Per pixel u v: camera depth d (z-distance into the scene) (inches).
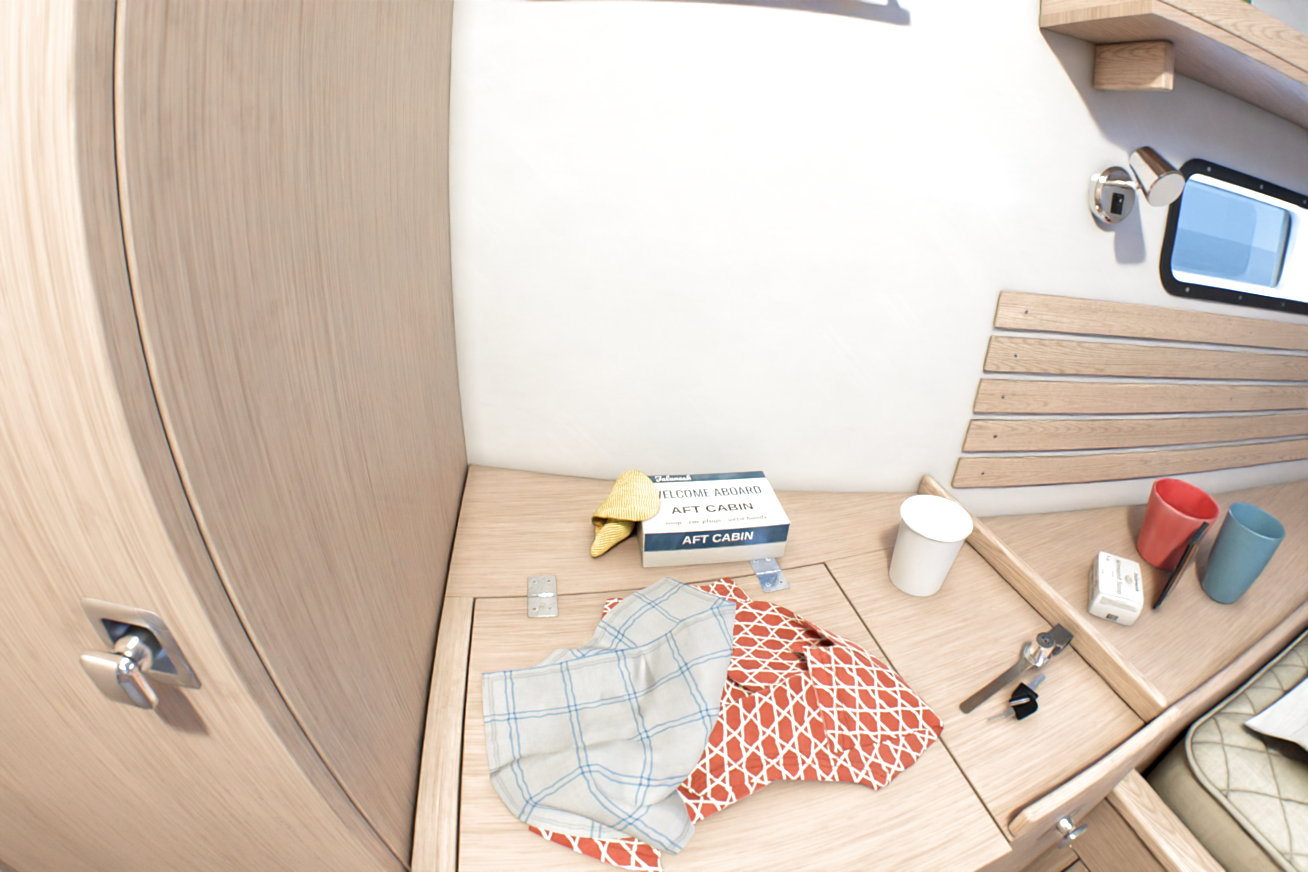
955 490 25.35
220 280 5.71
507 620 16.80
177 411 4.69
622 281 23.14
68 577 4.06
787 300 22.97
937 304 22.60
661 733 12.21
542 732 12.63
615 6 19.83
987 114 20.03
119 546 4.14
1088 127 19.69
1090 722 11.42
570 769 10.47
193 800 5.69
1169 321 21.65
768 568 20.10
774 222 22.04
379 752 8.83
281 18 6.56
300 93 7.66
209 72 4.97
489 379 24.88
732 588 18.60
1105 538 22.60
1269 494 23.44
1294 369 21.73
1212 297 21.12
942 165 20.84
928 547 17.46
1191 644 14.60
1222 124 18.63
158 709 4.91
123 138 3.64
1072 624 14.77
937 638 16.12
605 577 19.37
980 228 21.48
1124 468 24.28
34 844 5.65
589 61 20.55
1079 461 24.25
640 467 25.77
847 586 19.07
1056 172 20.45
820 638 16.31
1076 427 23.67
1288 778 7.50
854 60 19.89
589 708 13.53
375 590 10.81
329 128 9.10
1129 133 19.51
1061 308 21.94
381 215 12.87
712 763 11.78
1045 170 20.47
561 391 24.82
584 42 20.32
